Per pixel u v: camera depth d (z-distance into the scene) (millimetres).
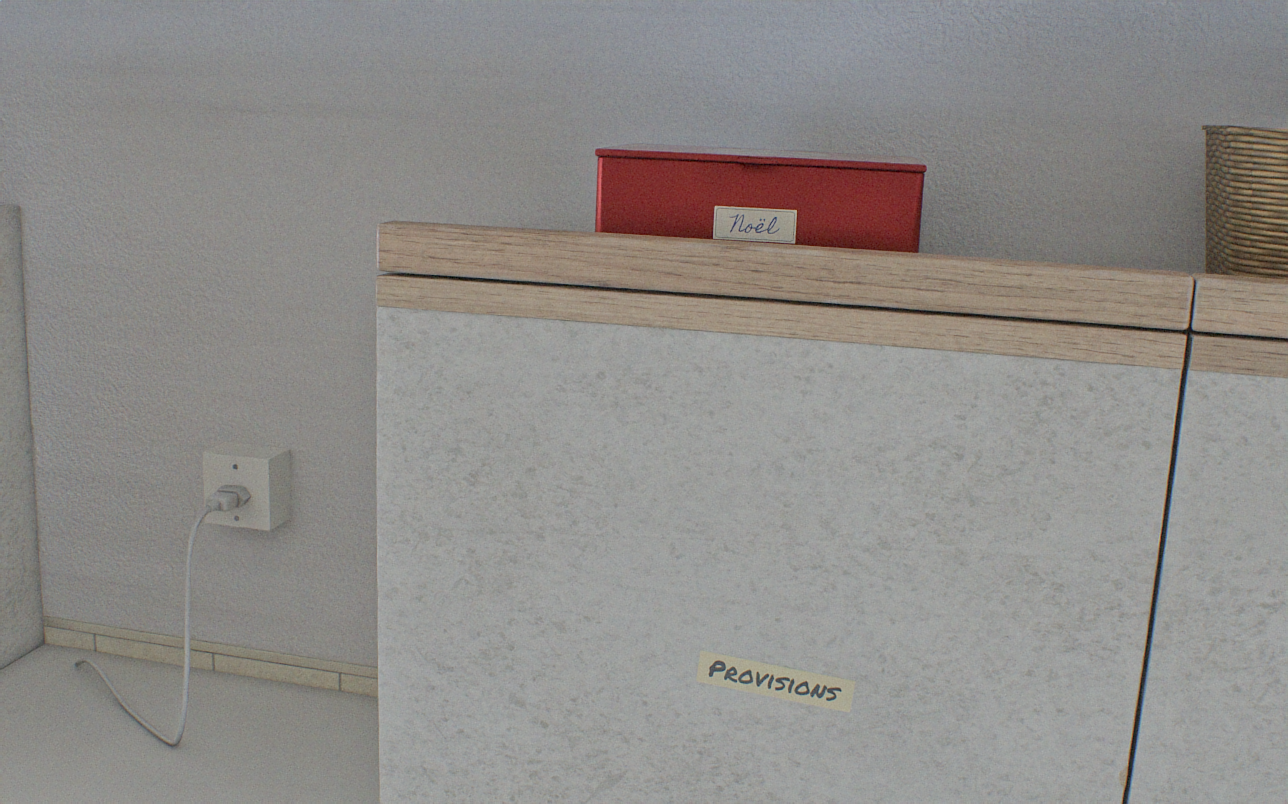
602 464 939
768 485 914
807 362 892
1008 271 850
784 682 938
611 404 929
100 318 1390
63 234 1381
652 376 918
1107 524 867
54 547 1461
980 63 1142
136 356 1389
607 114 1225
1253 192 908
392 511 984
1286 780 871
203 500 1404
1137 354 840
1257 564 849
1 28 1352
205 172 1329
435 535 979
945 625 905
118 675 1412
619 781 984
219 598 1423
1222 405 835
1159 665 876
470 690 998
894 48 1156
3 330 1376
